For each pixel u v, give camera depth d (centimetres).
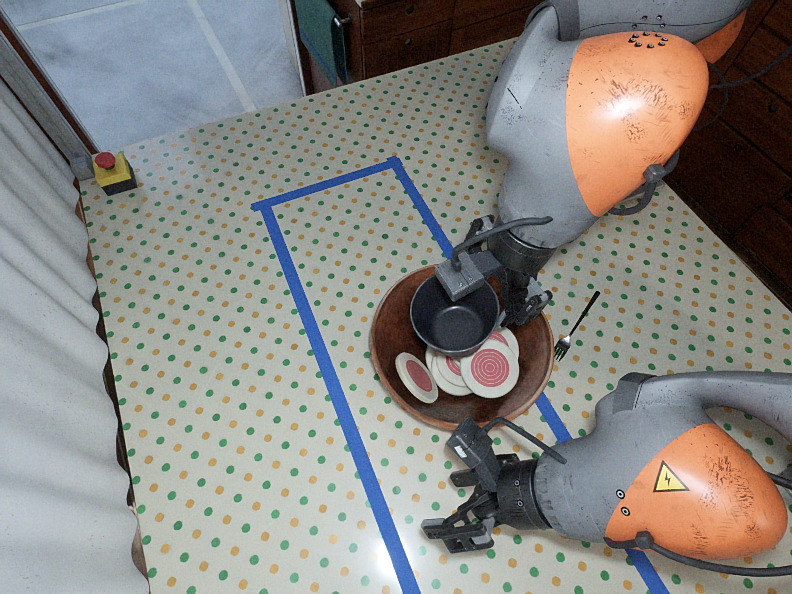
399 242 108.2
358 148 122.5
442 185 116.7
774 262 198.3
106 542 71.1
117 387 90.7
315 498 81.6
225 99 258.5
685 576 76.9
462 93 133.5
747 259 212.0
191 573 76.1
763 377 41.9
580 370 93.7
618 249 108.1
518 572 76.8
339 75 186.9
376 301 100.6
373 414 88.8
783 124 176.1
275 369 92.9
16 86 97.4
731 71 184.8
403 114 128.9
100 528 69.5
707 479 40.4
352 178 117.4
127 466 165.7
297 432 87.0
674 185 232.8
